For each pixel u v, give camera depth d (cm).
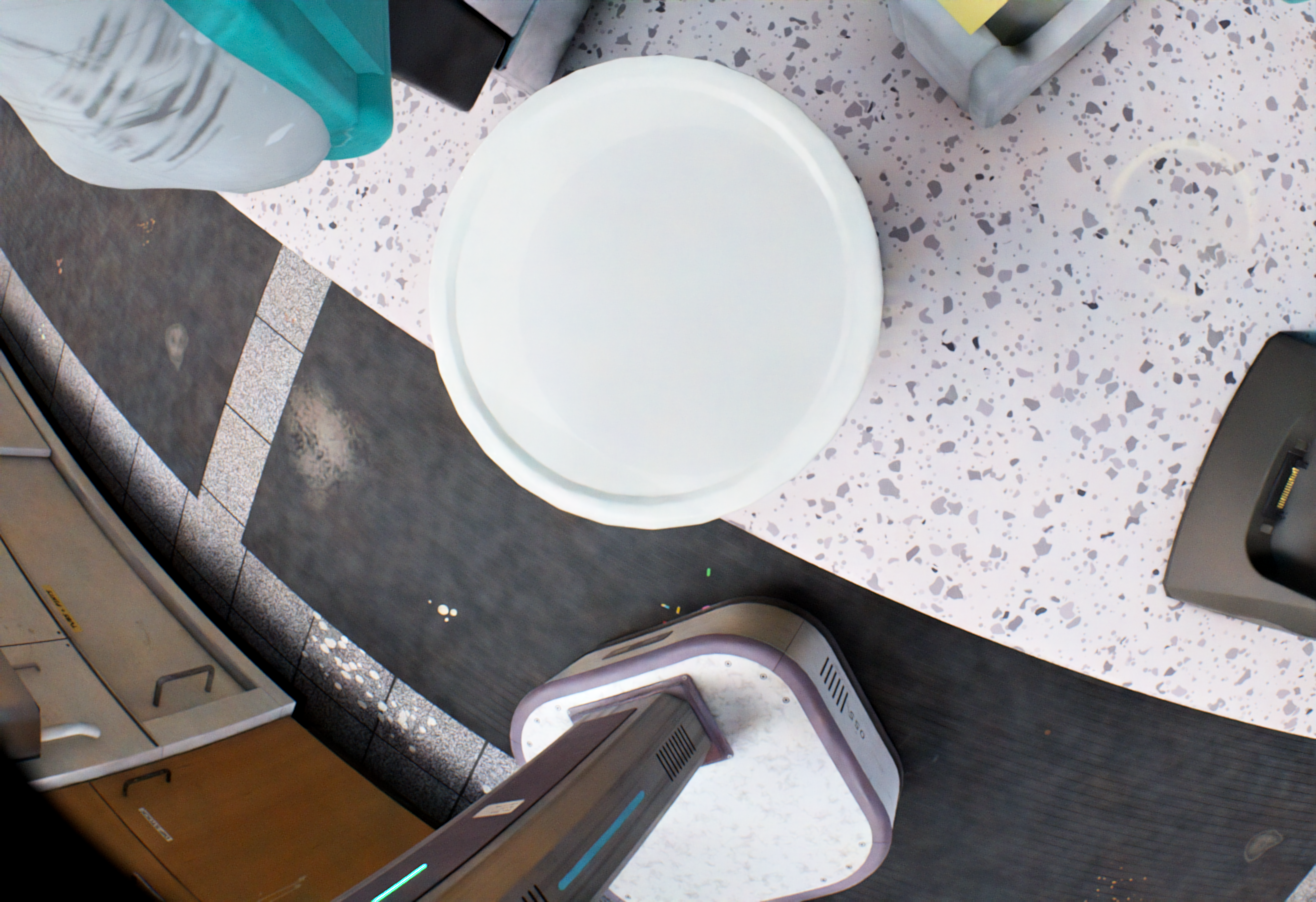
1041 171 32.7
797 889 79.3
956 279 32.6
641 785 67.9
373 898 39.2
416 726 121.2
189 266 153.6
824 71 35.6
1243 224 30.2
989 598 29.3
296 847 82.7
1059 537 29.3
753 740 86.5
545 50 35.4
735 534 118.5
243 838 77.6
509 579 124.0
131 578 123.3
